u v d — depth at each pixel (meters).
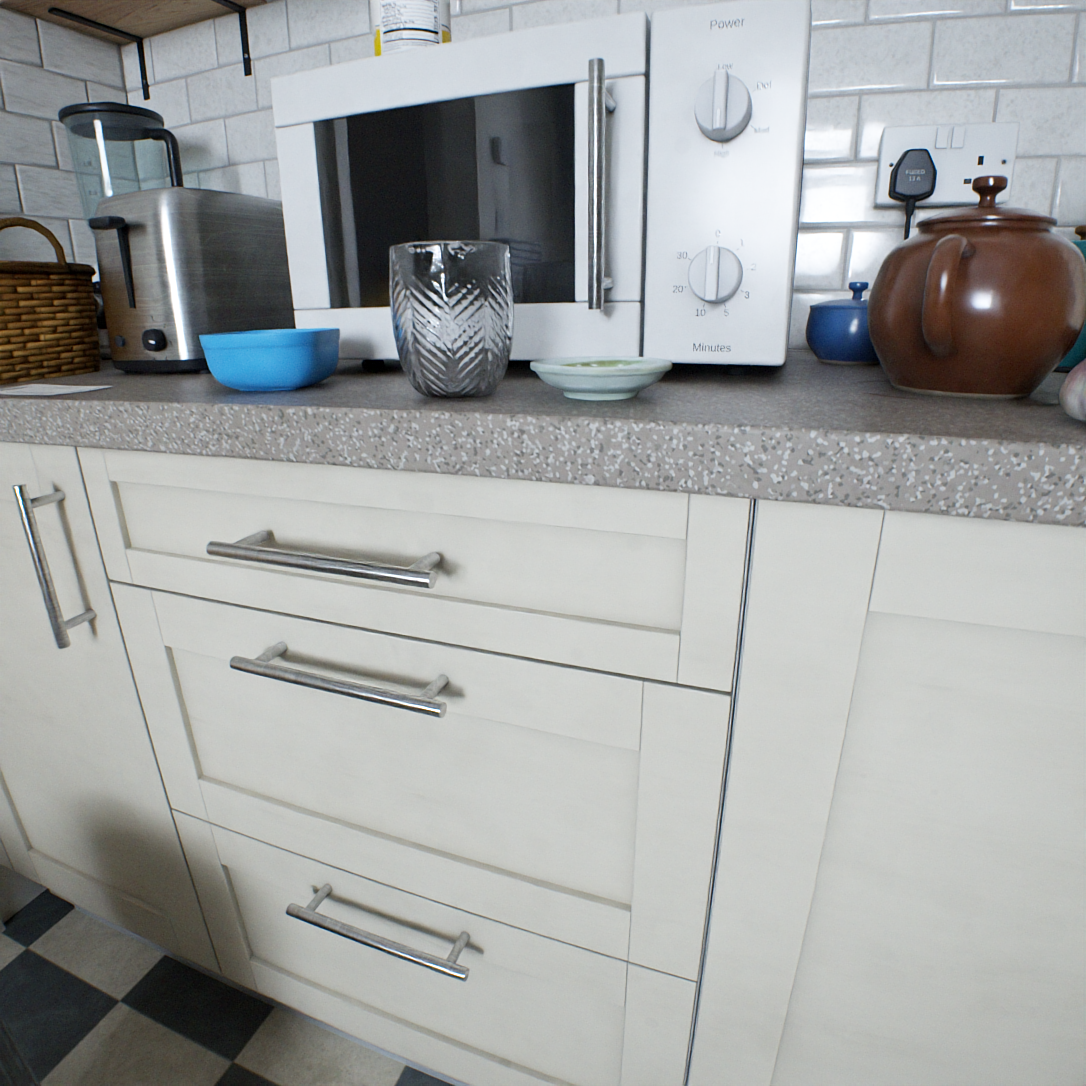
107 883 0.875
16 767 0.863
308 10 0.948
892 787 0.422
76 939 1.025
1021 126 0.705
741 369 0.563
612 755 0.493
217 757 0.674
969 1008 0.455
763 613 0.407
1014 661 0.370
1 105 0.917
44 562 0.600
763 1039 0.525
